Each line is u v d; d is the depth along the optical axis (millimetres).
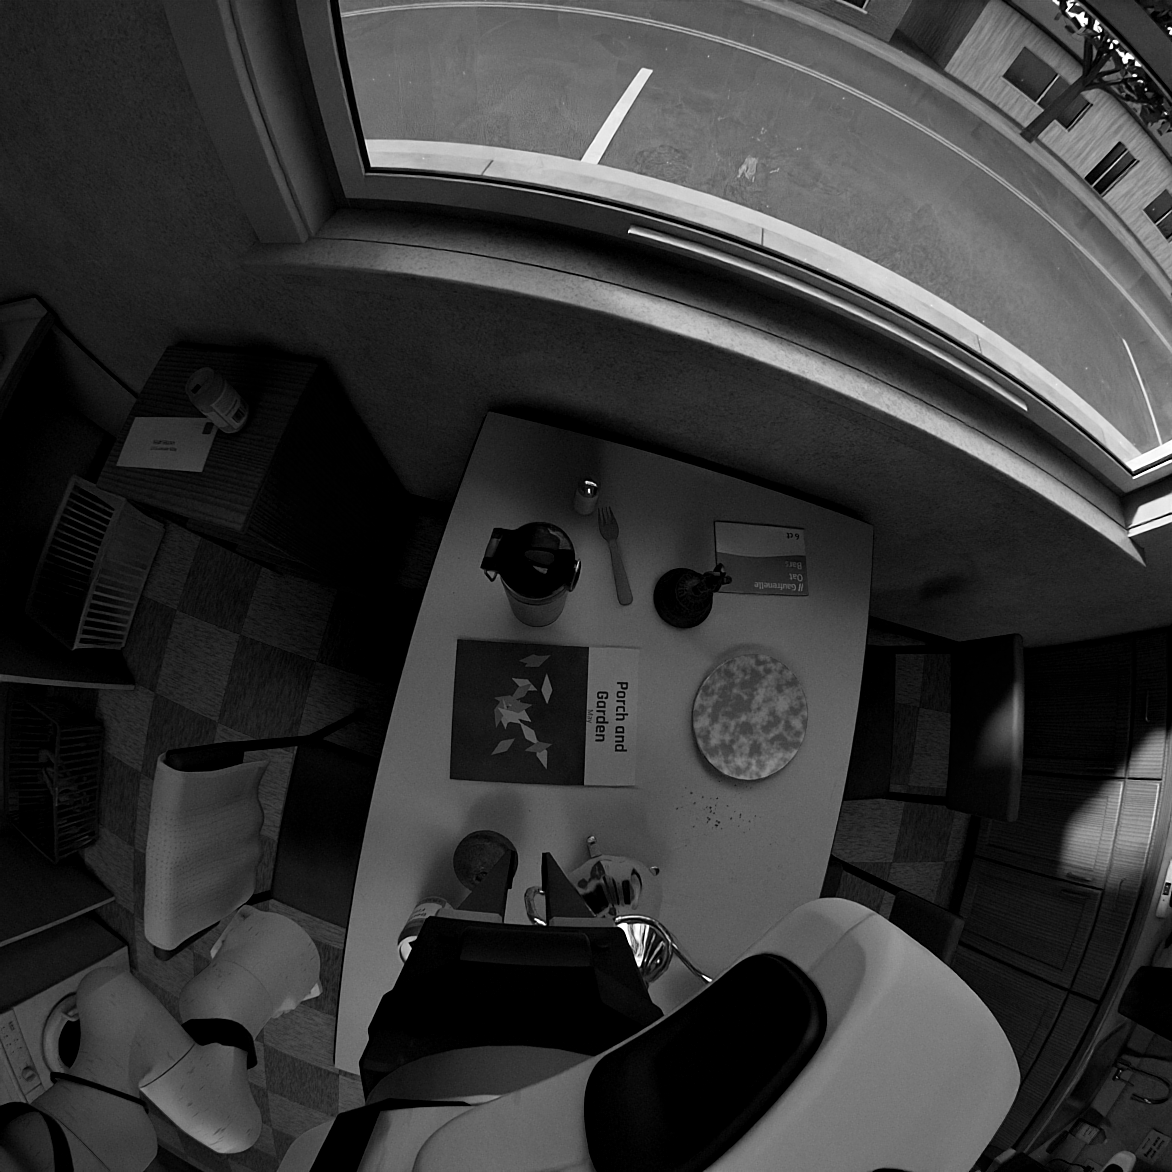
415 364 706
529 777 632
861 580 783
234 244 448
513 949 96
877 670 1043
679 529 752
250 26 159
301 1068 928
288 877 755
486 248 468
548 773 637
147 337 667
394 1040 67
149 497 596
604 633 698
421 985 81
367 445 985
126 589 1218
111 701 1126
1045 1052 585
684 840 644
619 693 676
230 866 590
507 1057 59
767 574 750
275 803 1177
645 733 673
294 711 1253
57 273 417
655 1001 576
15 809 804
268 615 1301
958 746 819
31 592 910
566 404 748
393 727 623
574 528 727
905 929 687
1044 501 531
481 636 671
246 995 348
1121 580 724
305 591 1338
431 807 606
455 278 452
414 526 1436
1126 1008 442
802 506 797
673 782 662
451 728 636
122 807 1049
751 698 700
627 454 768
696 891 628
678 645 710
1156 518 495
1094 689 1061
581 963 94
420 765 617
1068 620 1033
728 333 484
